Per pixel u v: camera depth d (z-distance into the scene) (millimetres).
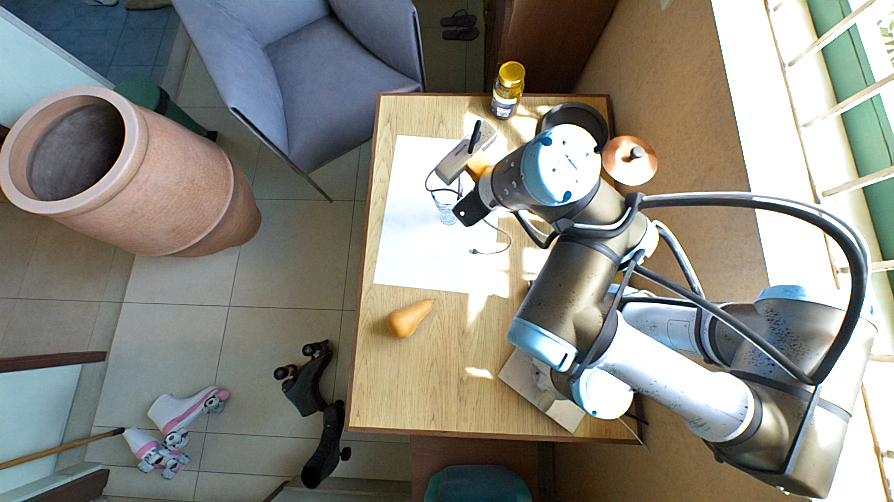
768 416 225
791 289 263
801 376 222
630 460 677
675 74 565
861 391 352
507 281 695
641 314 418
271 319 1440
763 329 265
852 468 335
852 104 375
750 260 410
